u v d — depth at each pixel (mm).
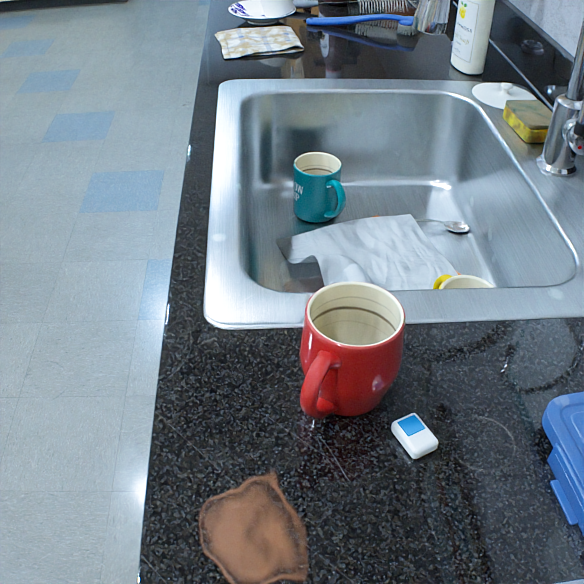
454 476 515
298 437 545
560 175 882
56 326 1940
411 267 1003
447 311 664
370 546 468
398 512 490
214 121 995
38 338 1899
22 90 3328
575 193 852
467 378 597
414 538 473
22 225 2349
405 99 1109
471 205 1109
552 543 466
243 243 826
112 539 1412
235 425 553
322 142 1154
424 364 611
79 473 1545
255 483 509
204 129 973
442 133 1149
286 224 1108
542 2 1111
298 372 601
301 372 601
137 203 2464
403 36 1332
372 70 1172
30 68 3579
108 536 1418
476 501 497
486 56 1260
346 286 555
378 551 465
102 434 1639
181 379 592
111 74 3472
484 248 1043
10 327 1932
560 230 785
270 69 1164
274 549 465
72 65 3594
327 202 1086
